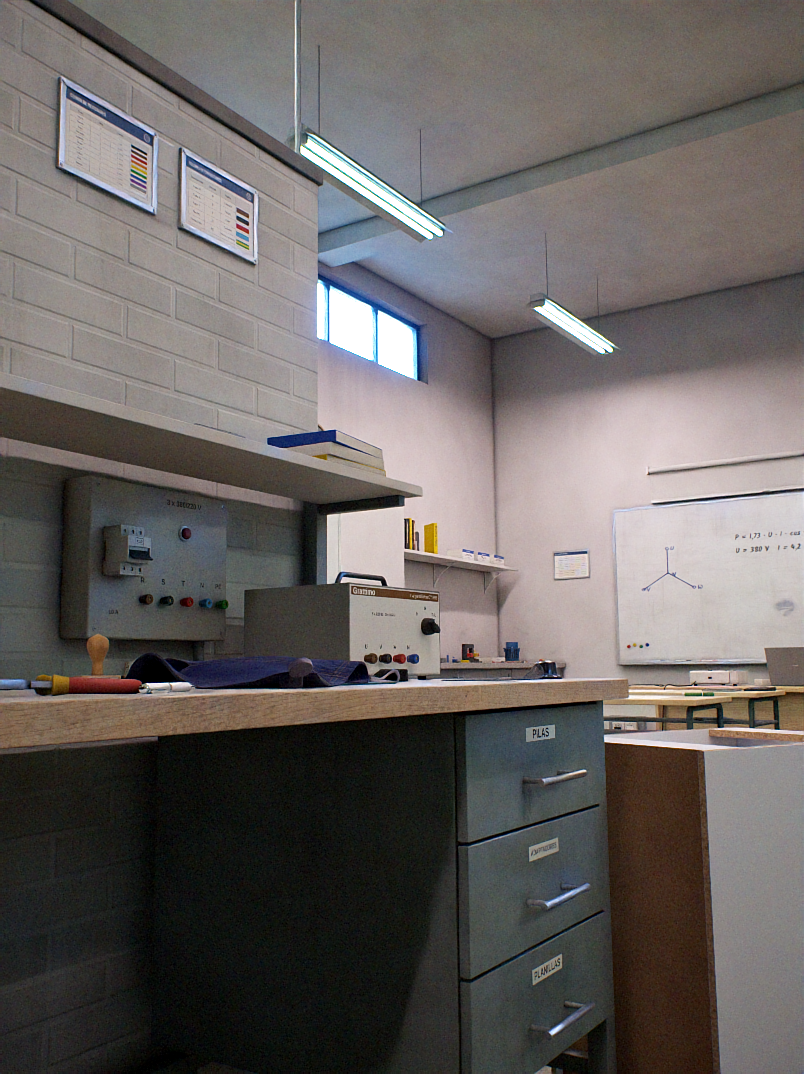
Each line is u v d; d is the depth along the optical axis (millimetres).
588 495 8361
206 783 1719
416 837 1481
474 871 1444
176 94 2096
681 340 8054
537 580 8541
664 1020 1880
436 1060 1427
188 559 1913
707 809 1801
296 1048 1561
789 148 5768
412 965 1463
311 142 4587
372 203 5204
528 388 8773
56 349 1787
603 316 8449
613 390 8332
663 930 1894
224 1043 1641
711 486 7753
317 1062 1537
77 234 1847
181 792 1749
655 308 8202
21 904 1644
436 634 2032
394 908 1489
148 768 1889
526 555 8622
